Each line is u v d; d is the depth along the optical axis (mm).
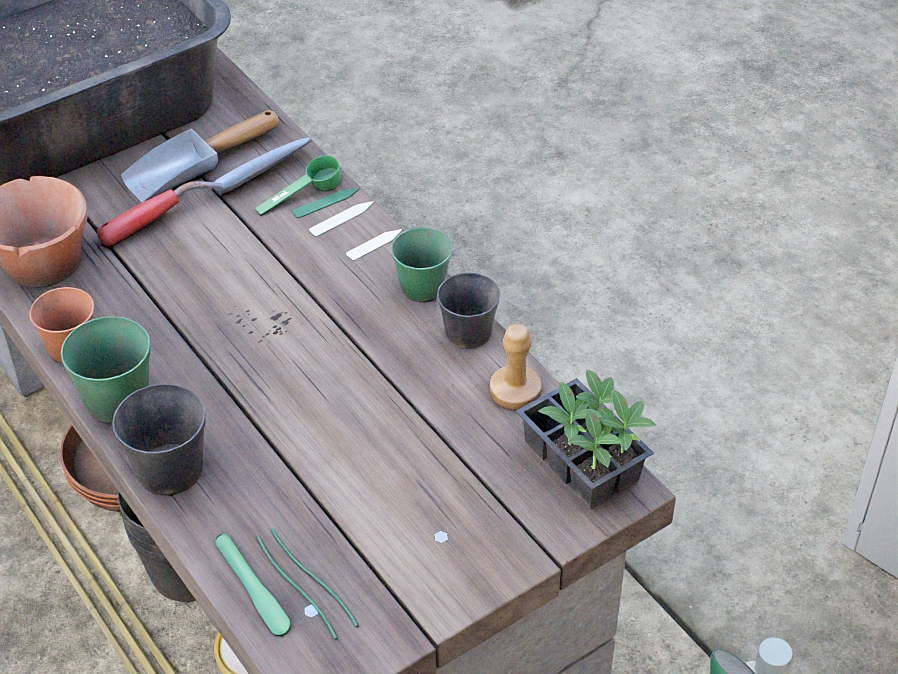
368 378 1894
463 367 1905
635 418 1716
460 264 2685
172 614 2196
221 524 1743
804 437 2415
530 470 1794
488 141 2913
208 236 2070
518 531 1735
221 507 1759
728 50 3106
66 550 2273
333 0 3231
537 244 2718
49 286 2006
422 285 1954
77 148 2135
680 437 2416
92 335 1845
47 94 2037
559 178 2839
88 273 2022
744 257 2694
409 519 1747
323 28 3163
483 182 2833
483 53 3102
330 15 3194
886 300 2620
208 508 1758
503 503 1767
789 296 2627
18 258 1938
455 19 3183
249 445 1822
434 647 1648
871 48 3108
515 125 2945
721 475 2364
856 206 2783
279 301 1985
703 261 2687
